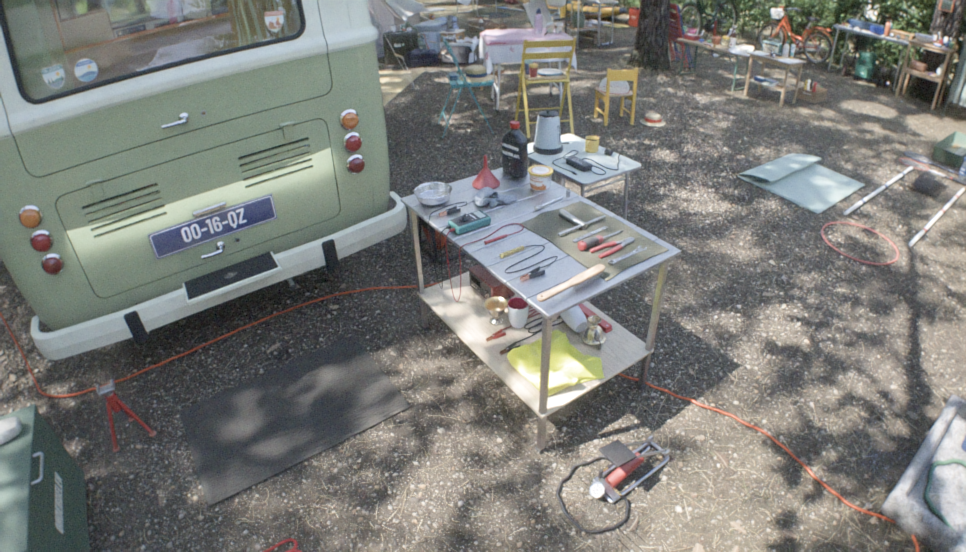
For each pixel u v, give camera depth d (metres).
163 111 1.697
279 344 2.376
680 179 3.774
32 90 1.509
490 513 1.683
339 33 1.971
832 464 1.742
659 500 1.692
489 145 4.380
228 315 2.576
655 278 2.755
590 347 2.028
